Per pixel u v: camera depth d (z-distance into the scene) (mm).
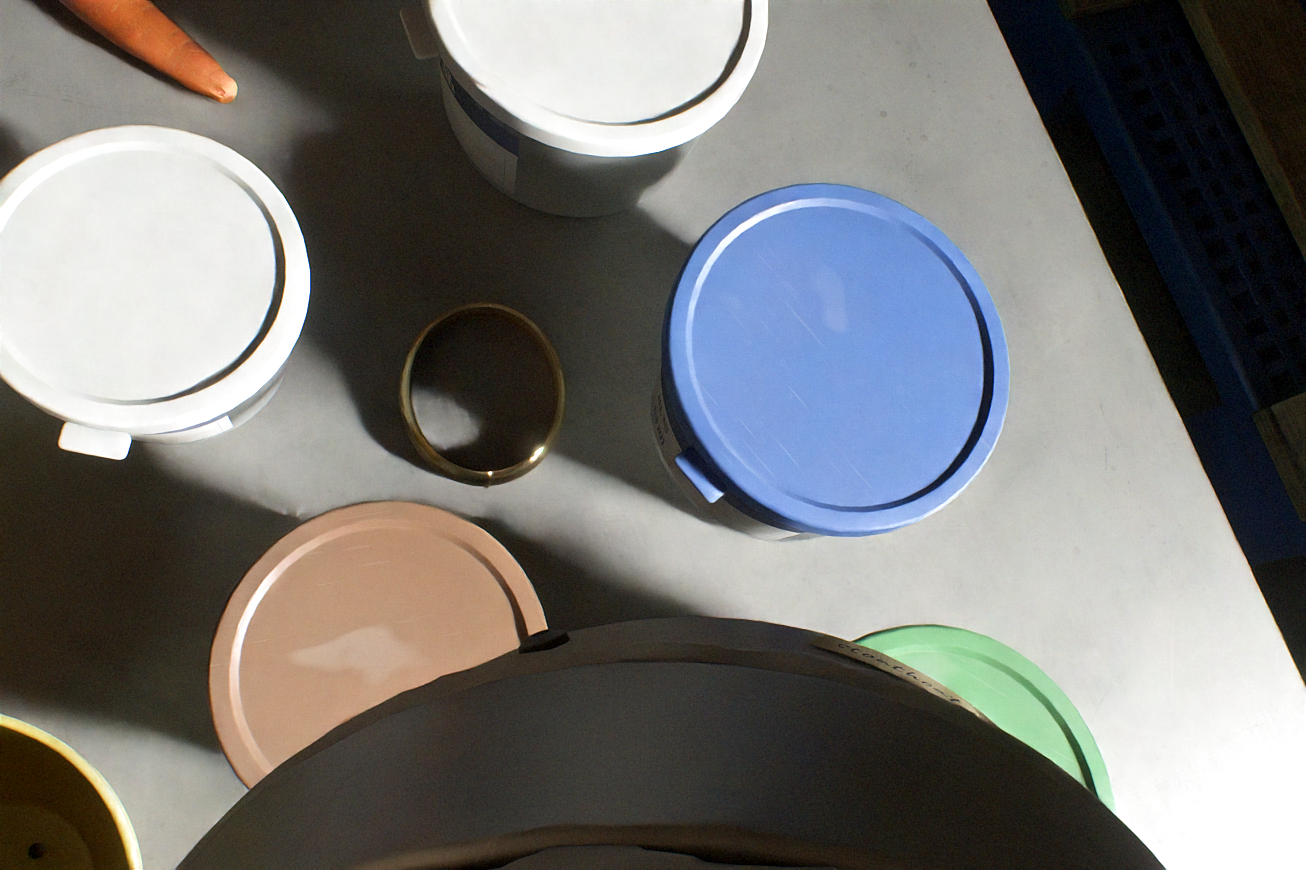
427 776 53
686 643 67
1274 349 1029
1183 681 446
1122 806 426
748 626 112
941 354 371
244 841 56
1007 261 476
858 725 59
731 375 351
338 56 429
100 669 357
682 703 58
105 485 371
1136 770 432
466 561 334
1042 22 1098
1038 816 57
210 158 345
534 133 361
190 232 339
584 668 64
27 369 317
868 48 487
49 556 362
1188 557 461
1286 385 1029
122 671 359
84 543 366
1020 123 496
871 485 353
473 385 409
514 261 425
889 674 106
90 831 336
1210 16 919
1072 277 482
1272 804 441
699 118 370
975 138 489
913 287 375
